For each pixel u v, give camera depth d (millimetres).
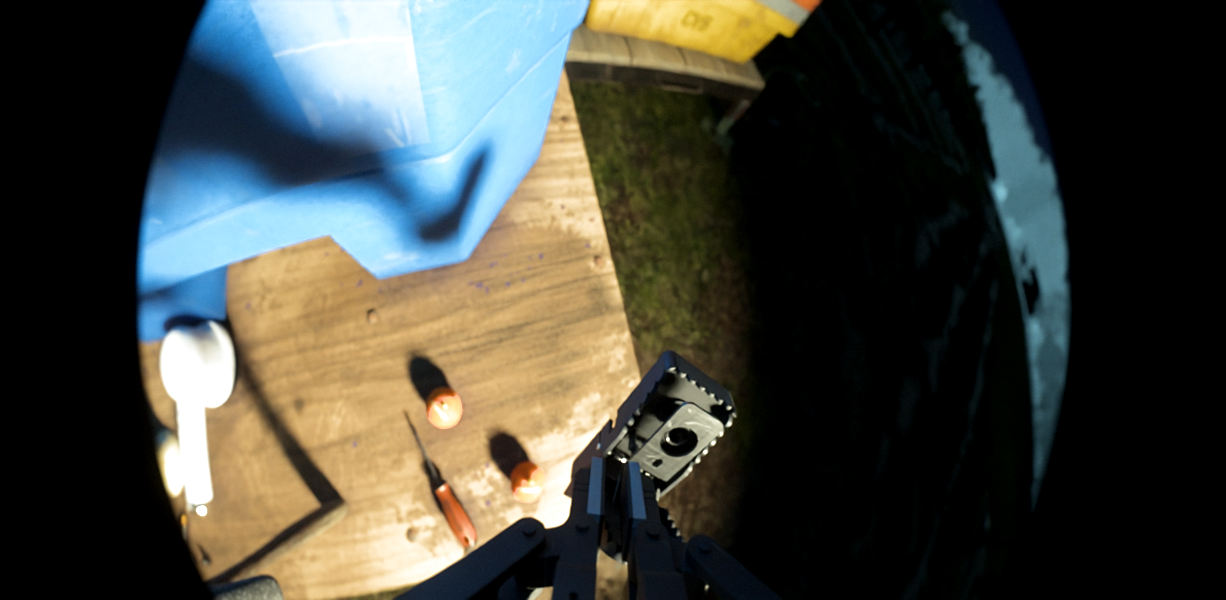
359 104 129
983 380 3050
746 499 1092
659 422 178
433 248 324
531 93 286
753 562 1036
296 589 226
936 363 2130
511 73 209
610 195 1195
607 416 423
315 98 112
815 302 1514
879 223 2081
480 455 357
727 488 1086
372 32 101
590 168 1199
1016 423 5033
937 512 1716
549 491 374
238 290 277
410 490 317
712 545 94
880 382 1617
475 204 312
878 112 2975
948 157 5465
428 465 333
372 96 129
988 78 42391
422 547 305
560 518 370
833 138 2030
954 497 1913
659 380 155
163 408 187
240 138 100
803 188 1660
